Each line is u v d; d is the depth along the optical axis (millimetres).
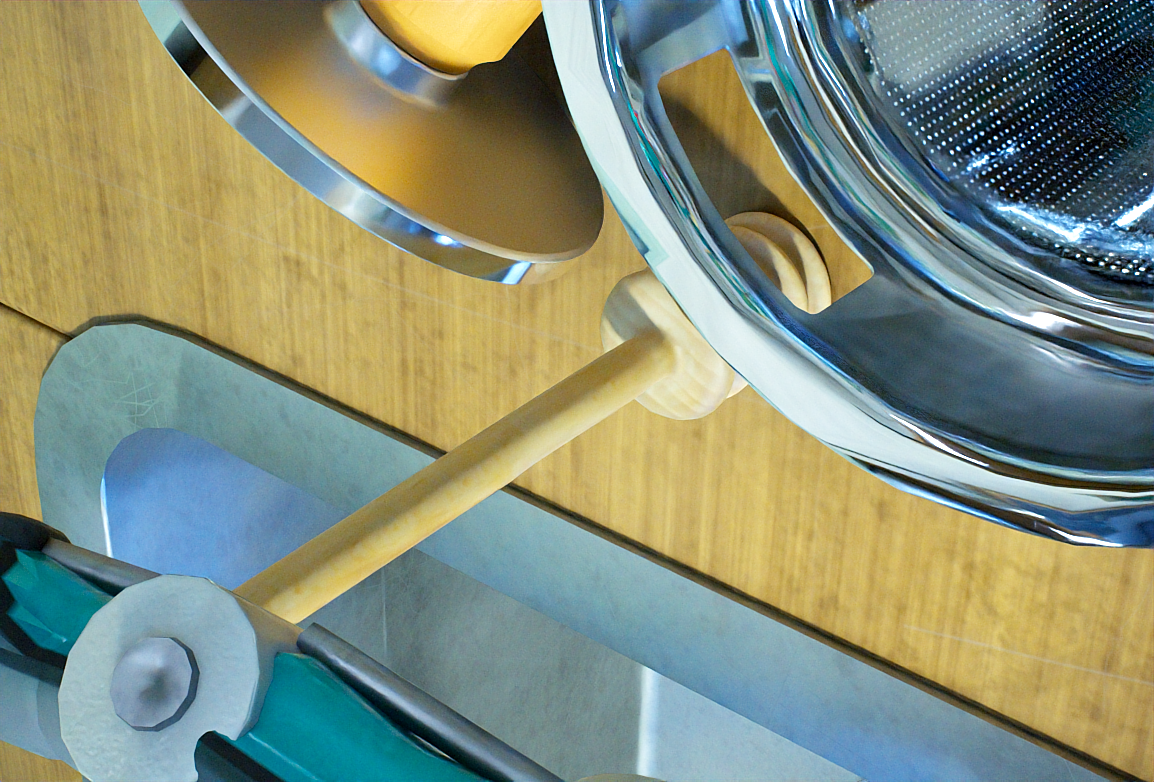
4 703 96
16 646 96
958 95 166
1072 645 252
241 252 333
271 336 337
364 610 475
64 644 96
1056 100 172
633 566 298
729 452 278
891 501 262
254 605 94
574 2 146
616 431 291
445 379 312
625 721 597
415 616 492
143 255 352
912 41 165
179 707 90
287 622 98
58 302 377
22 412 404
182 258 345
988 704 266
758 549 282
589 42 147
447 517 211
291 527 442
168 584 93
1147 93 178
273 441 346
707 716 585
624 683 588
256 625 91
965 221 156
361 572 202
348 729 89
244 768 88
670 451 286
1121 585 244
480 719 533
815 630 281
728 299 149
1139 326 148
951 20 169
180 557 417
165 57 325
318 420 335
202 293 345
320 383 334
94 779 91
